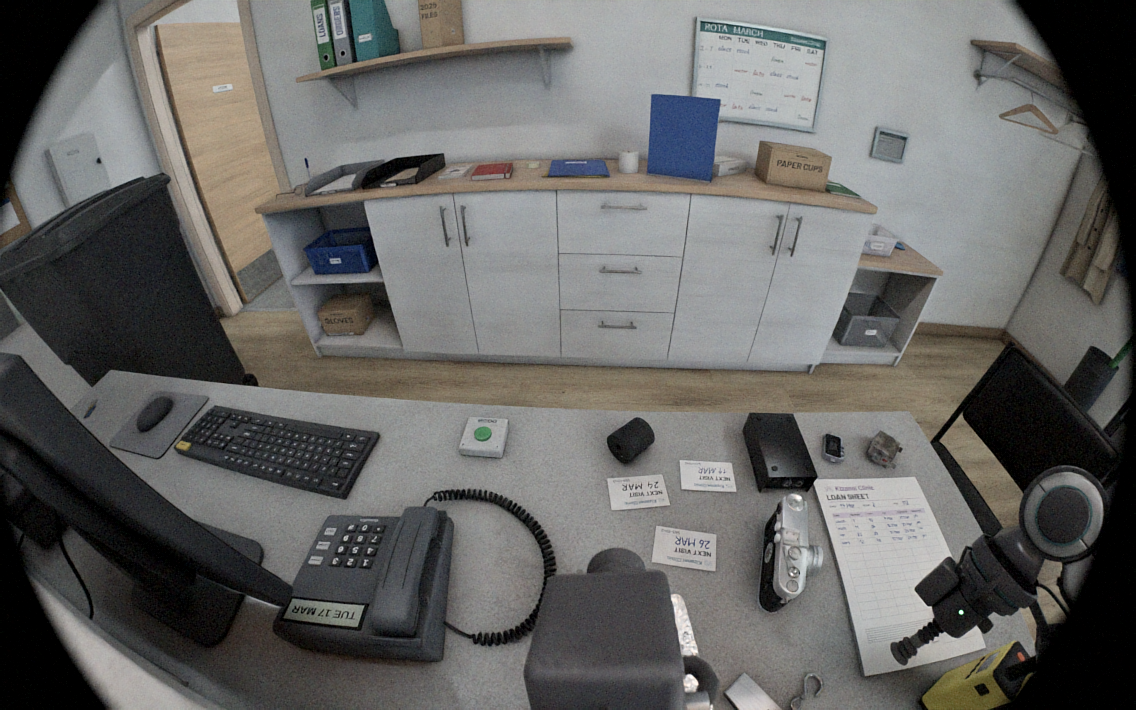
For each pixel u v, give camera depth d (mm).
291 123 1684
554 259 1583
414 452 625
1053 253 1511
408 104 1635
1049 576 789
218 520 495
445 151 1772
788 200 1319
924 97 1309
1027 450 623
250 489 549
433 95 1608
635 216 1444
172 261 1205
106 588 360
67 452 133
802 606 398
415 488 569
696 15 1312
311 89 1580
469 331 1838
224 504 520
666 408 1707
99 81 1219
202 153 2017
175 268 1225
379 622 327
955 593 201
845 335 1823
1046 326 1604
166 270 1174
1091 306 1247
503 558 482
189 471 565
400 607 339
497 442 617
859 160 1568
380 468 598
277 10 1323
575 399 1772
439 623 385
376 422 679
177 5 1252
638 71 1489
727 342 1751
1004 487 1148
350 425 672
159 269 1125
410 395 1813
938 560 397
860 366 1872
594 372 1916
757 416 605
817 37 1262
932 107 1325
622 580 90
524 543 499
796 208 1344
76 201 1246
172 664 308
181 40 1585
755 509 519
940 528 441
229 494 537
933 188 1562
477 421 654
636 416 680
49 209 1128
